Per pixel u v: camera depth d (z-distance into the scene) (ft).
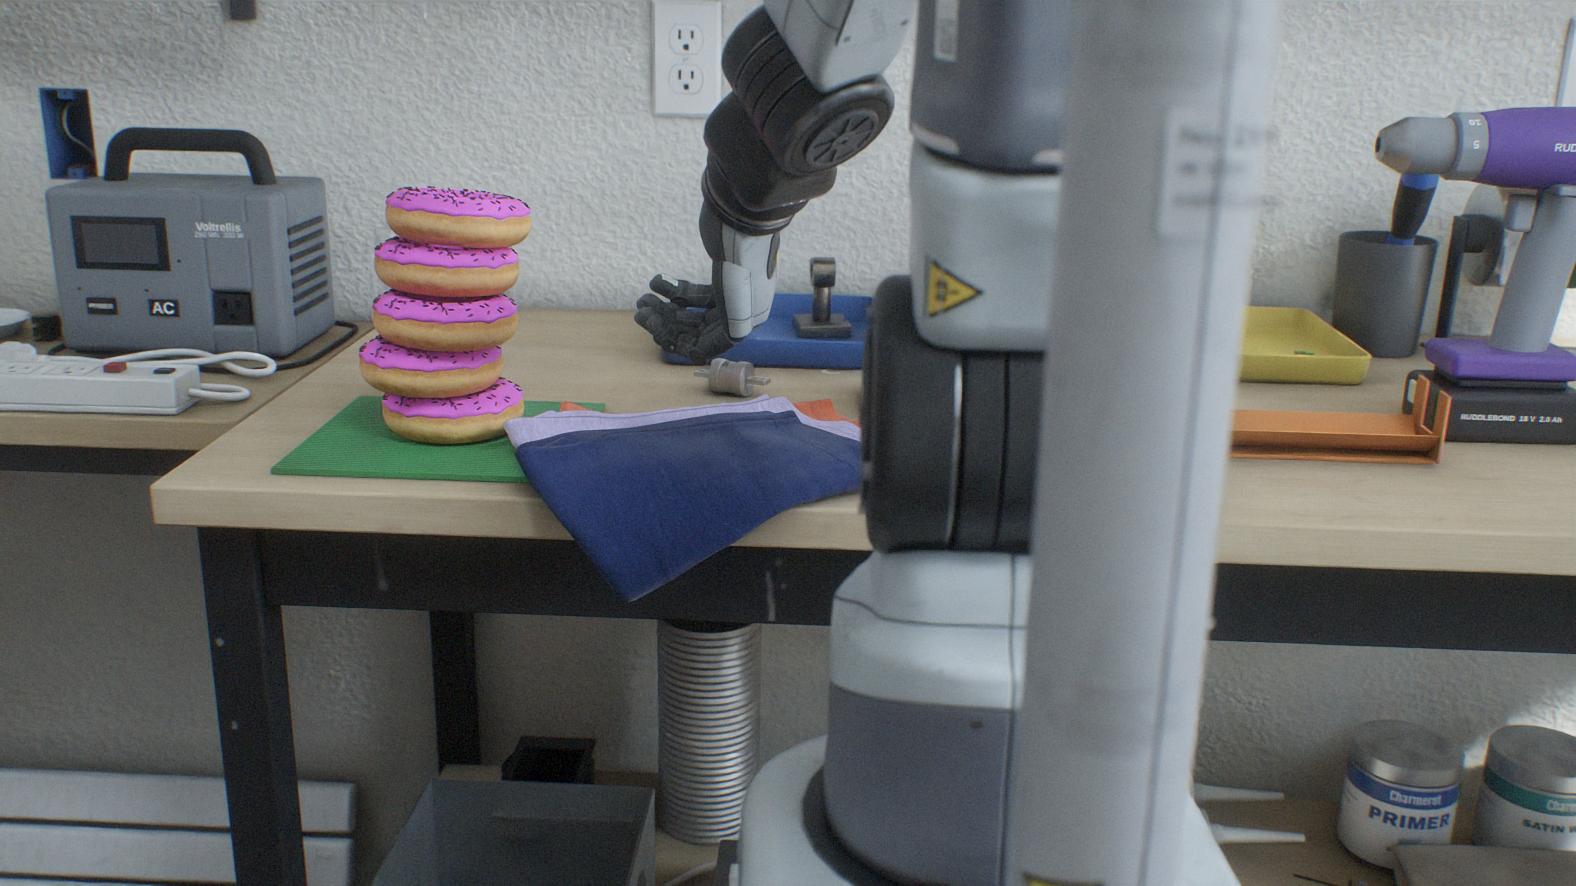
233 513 3.240
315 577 3.385
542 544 3.332
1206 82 1.165
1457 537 3.115
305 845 5.556
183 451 4.033
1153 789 1.365
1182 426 1.254
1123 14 1.170
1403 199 4.376
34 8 4.852
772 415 3.535
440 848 4.504
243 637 3.405
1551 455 3.637
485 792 4.436
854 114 2.466
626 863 4.487
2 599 5.520
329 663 5.533
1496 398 3.682
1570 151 3.512
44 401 3.960
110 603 5.502
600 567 3.100
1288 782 5.484
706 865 4.746
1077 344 1.267
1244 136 1.194
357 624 5.478
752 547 3.308
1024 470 1.809
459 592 3.378
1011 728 1.869
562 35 4.793
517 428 3.421
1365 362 4.216
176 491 3.230
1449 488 3.377
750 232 2.770
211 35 4.849
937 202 1.731
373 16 4.805
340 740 5.631
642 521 3.110
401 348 3.437
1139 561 1.289
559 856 4.491
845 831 2.055
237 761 3.506
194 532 5.397
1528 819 4.768
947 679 1.869
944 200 1.725
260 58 4.864
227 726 3.478
